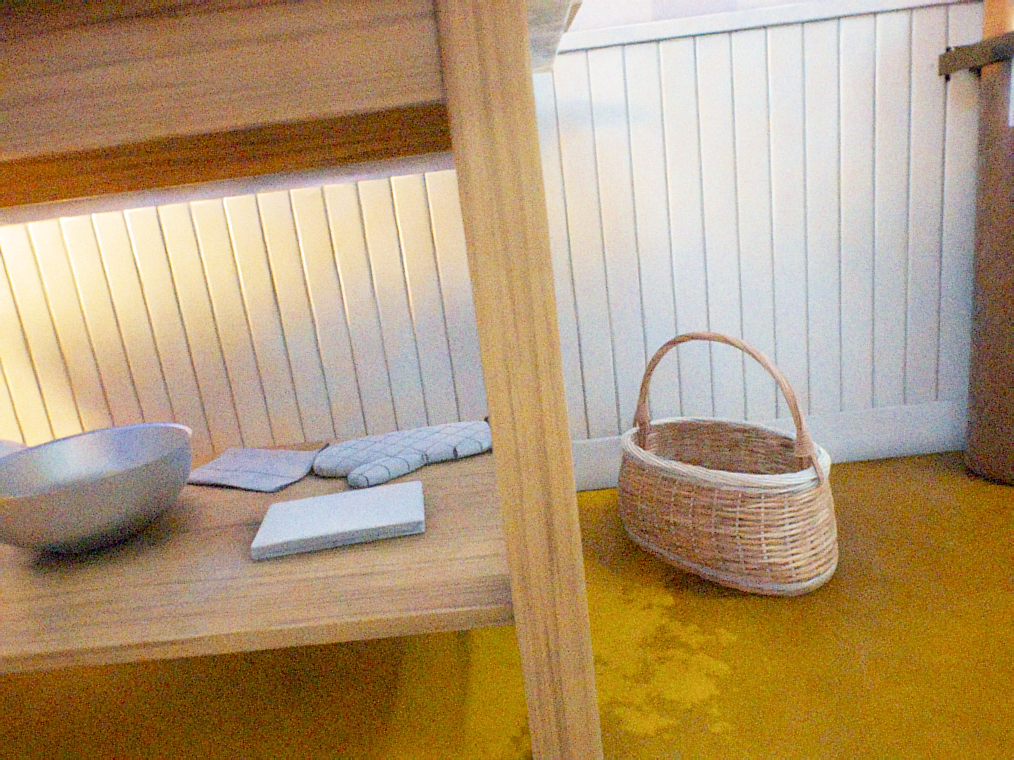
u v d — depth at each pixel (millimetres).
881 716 806
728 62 1295
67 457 1071
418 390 1453
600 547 1260
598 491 1491
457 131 575
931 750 752
